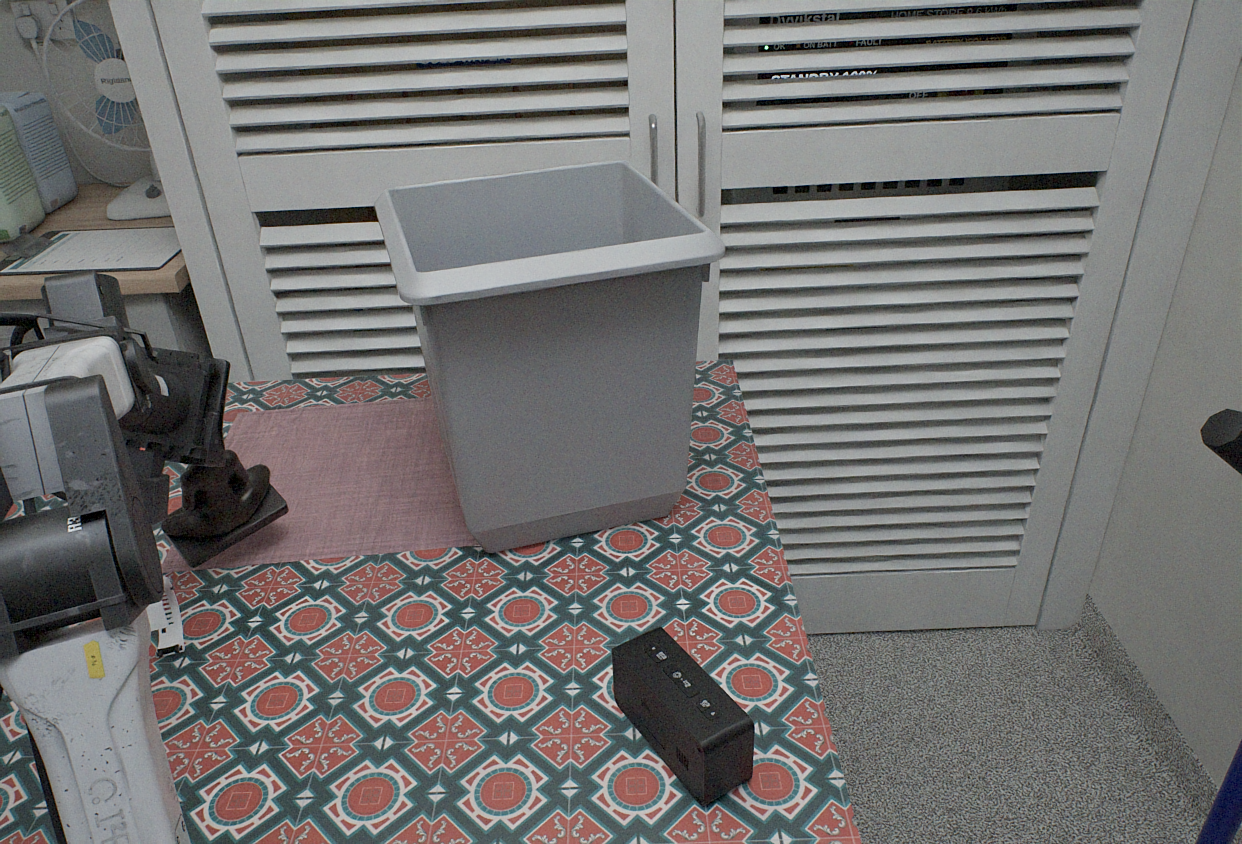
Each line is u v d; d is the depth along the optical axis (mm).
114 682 480
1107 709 1851
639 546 1042
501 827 746
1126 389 1733
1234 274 1473
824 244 2010
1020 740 1797
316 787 787
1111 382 1725
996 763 1755
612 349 930
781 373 1743
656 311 921
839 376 1736
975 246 1607
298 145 1495
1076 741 1789
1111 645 1896
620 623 939
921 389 1756
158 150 1491
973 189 1951
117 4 1380
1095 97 1480
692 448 1209
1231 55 1430
